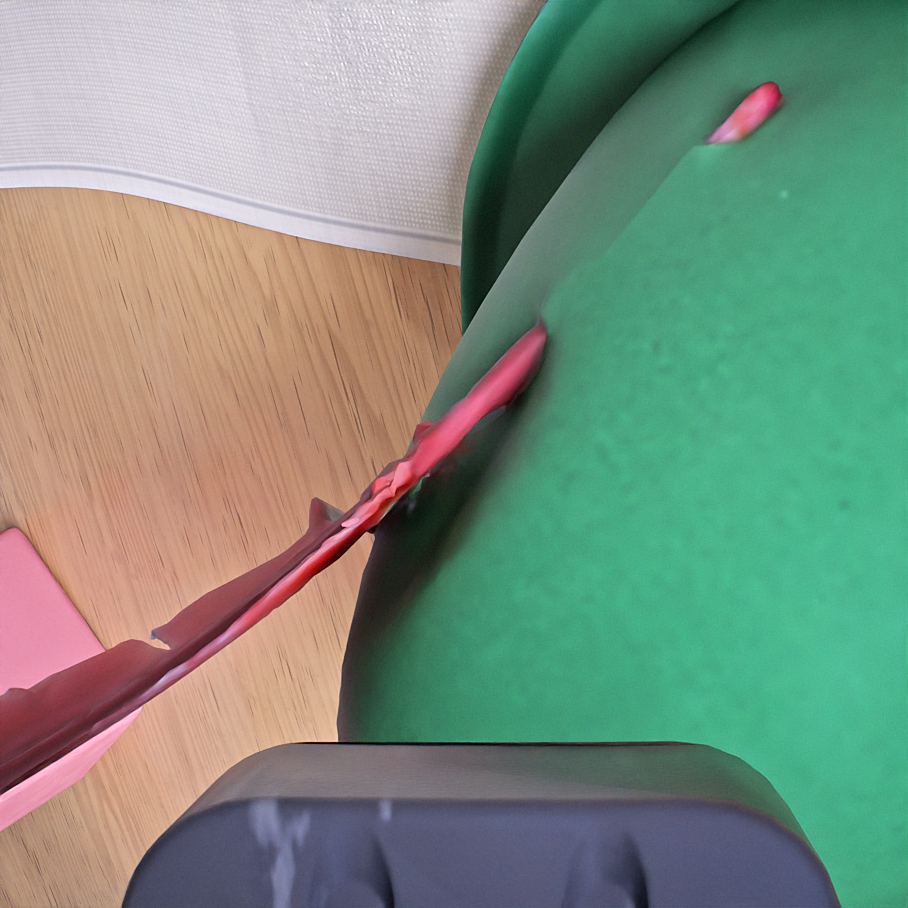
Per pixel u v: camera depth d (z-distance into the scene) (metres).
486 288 0.455
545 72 0.414
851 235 0.310
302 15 0.466
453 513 0.345
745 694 0.304
